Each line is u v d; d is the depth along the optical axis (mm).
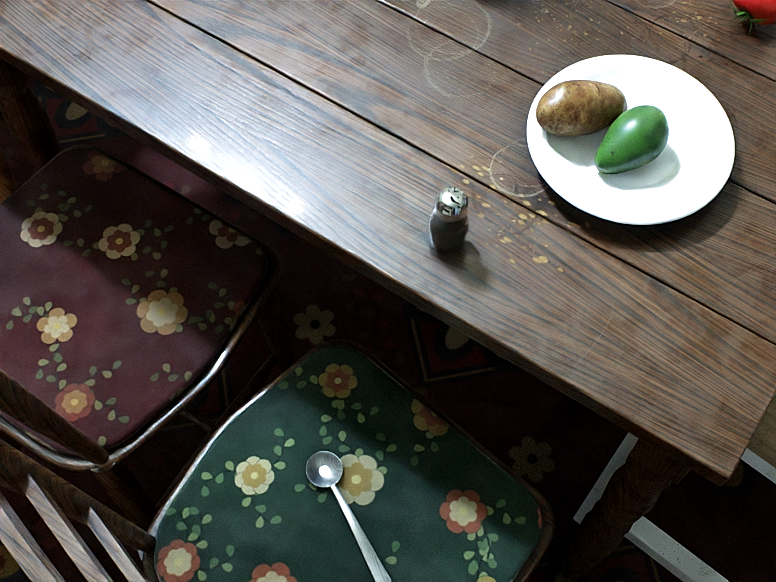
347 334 1802
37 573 676
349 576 1162
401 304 1829
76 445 1122
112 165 1420
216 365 1301
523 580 1179
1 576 1608
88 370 1278
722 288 1012
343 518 1192
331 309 1824
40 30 1163
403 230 1042
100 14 1174
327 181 1069
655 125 1024
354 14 1175
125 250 1357
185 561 1169
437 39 1158
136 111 1110
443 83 1129
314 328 1807
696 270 1021
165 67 1138
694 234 1041
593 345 983
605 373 970
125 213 1384
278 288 1844
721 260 1027
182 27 1165
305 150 1087
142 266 1346
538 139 1057
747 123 1104
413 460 1225
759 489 1675
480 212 1052
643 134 1020
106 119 1132
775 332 990
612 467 1369
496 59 1145
